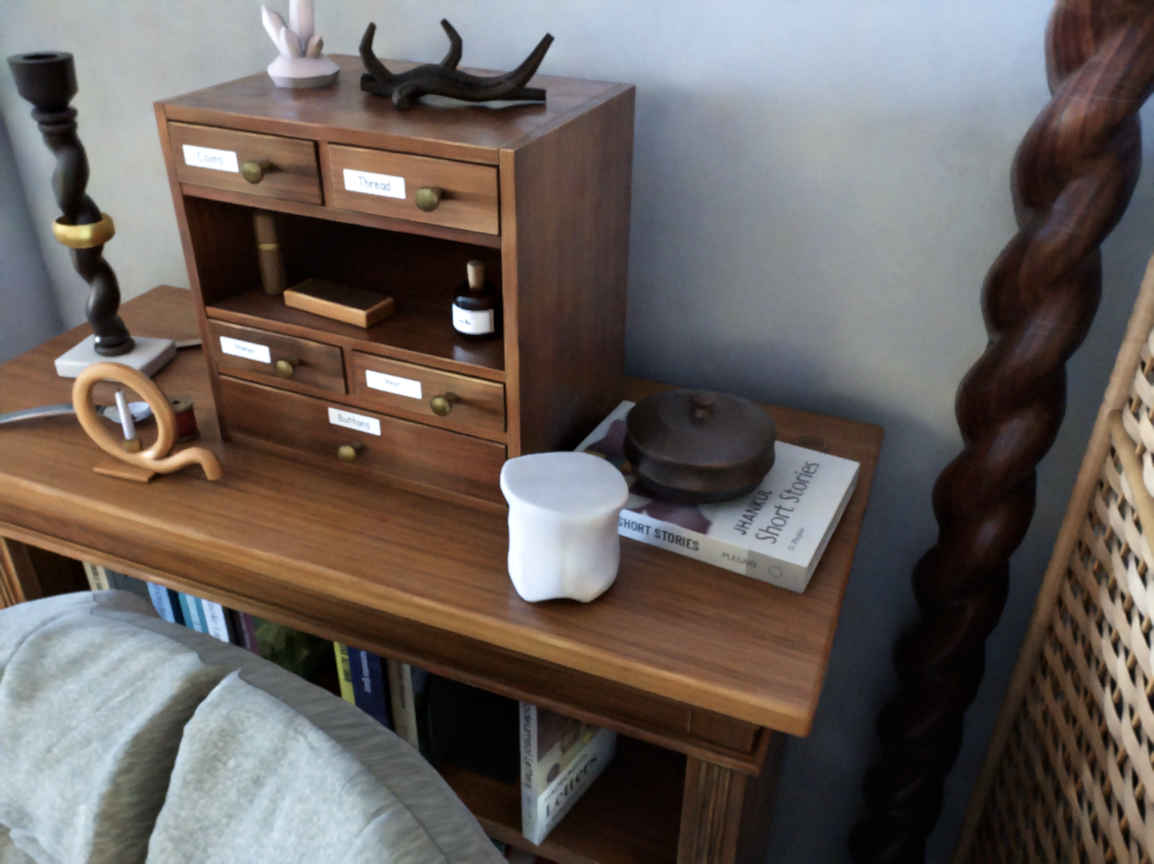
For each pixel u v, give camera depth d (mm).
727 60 730
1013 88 668
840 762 1025
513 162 542
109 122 985
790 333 815
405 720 792
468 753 837
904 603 900
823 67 707
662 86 757
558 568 575
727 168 769
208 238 685
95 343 846
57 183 764
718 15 717
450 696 825
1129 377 612
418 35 814
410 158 566
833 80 709
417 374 643
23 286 1103
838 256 769
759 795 767
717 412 659
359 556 637
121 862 486
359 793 417
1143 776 481
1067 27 559
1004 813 740
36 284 1118
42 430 767
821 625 586
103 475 714
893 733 847
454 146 552
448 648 667
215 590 732
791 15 698
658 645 570
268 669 517
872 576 899
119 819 484
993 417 683
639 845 765
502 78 608
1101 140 571
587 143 633
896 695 955
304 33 661
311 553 639
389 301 680
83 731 519
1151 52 544
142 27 915
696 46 733
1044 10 639
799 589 610
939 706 809
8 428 769
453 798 431
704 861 668
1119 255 692
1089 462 649
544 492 572
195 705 501
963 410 698
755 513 647
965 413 698
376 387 663
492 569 627
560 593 584
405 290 725
